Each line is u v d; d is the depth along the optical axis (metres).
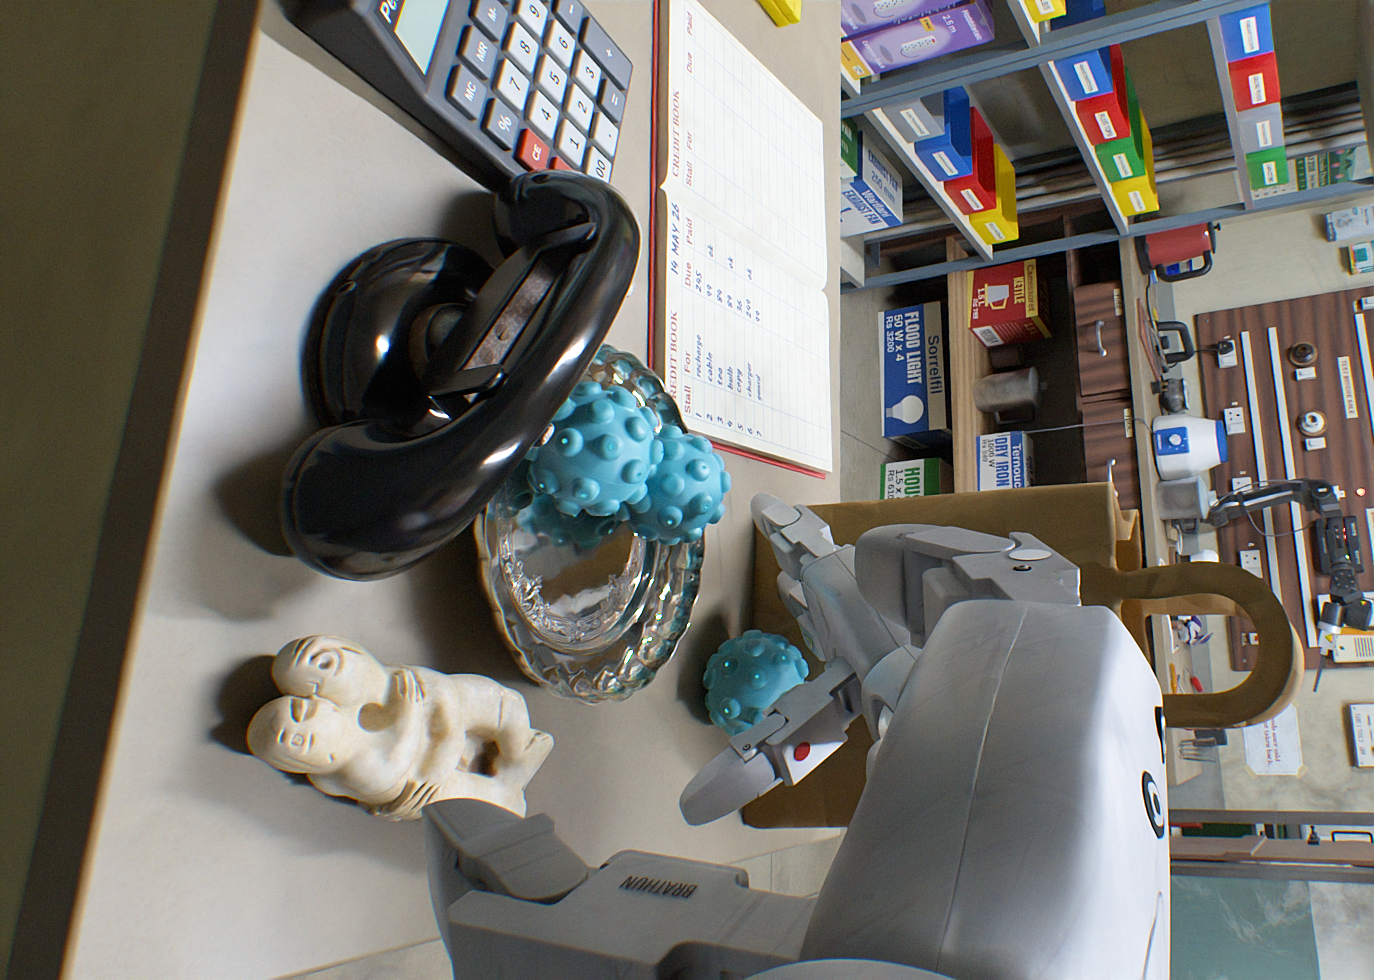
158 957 0.306
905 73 1.963
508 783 0.398
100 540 0.332
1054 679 0.134
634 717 0.526
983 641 0.147
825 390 0.765
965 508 0.609
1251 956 3.618
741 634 0.631
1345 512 2.811
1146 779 0.128
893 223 2.571
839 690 0.464
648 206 0.597
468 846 0.151
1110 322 2.778
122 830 0.301
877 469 3.054
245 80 0.369
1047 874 0.108
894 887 0.109
